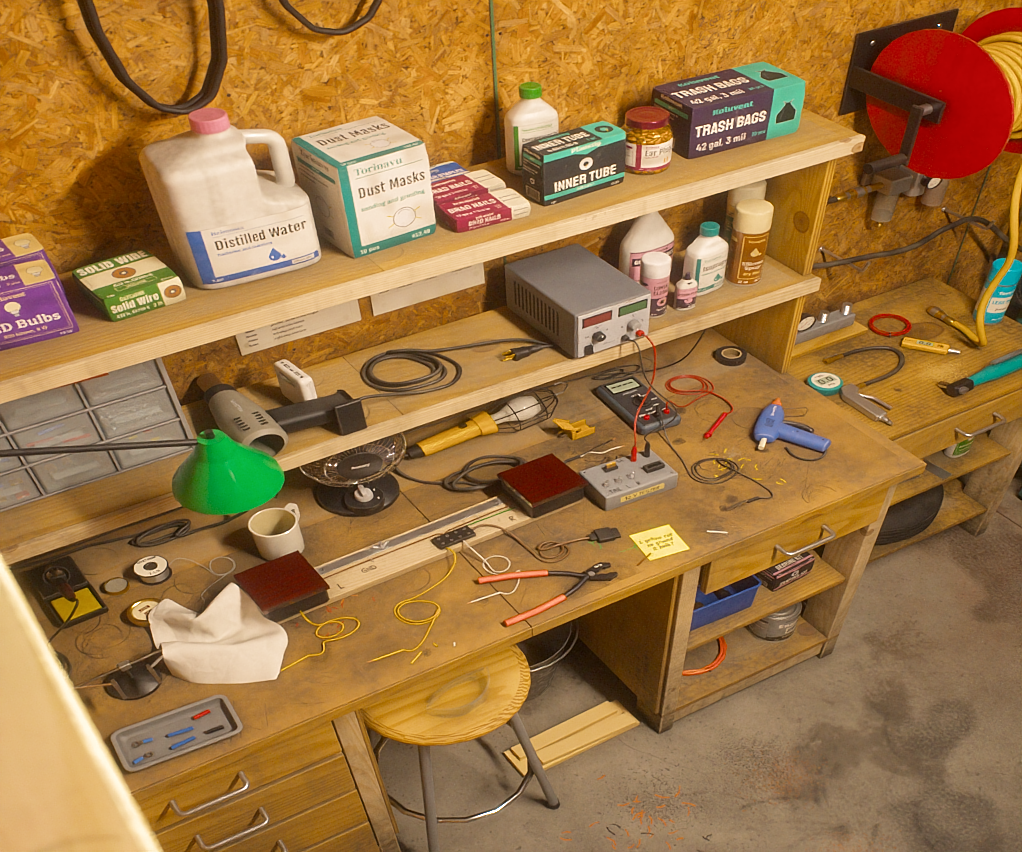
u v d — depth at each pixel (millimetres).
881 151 2484
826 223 2578
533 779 2695
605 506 2192
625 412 2385
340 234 1710
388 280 1700
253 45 1629
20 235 1605
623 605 2507
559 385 2501
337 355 2153
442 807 2645
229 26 1592
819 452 2317
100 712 1883
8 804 410
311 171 1662
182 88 1626
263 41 1632
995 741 2742
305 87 1716
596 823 2605
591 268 2103
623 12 1893
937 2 2229
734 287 2255
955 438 2649
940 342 2735
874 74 2203
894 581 3129
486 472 2297
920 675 2892
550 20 1836
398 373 2074
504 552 2131
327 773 2059
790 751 2735
